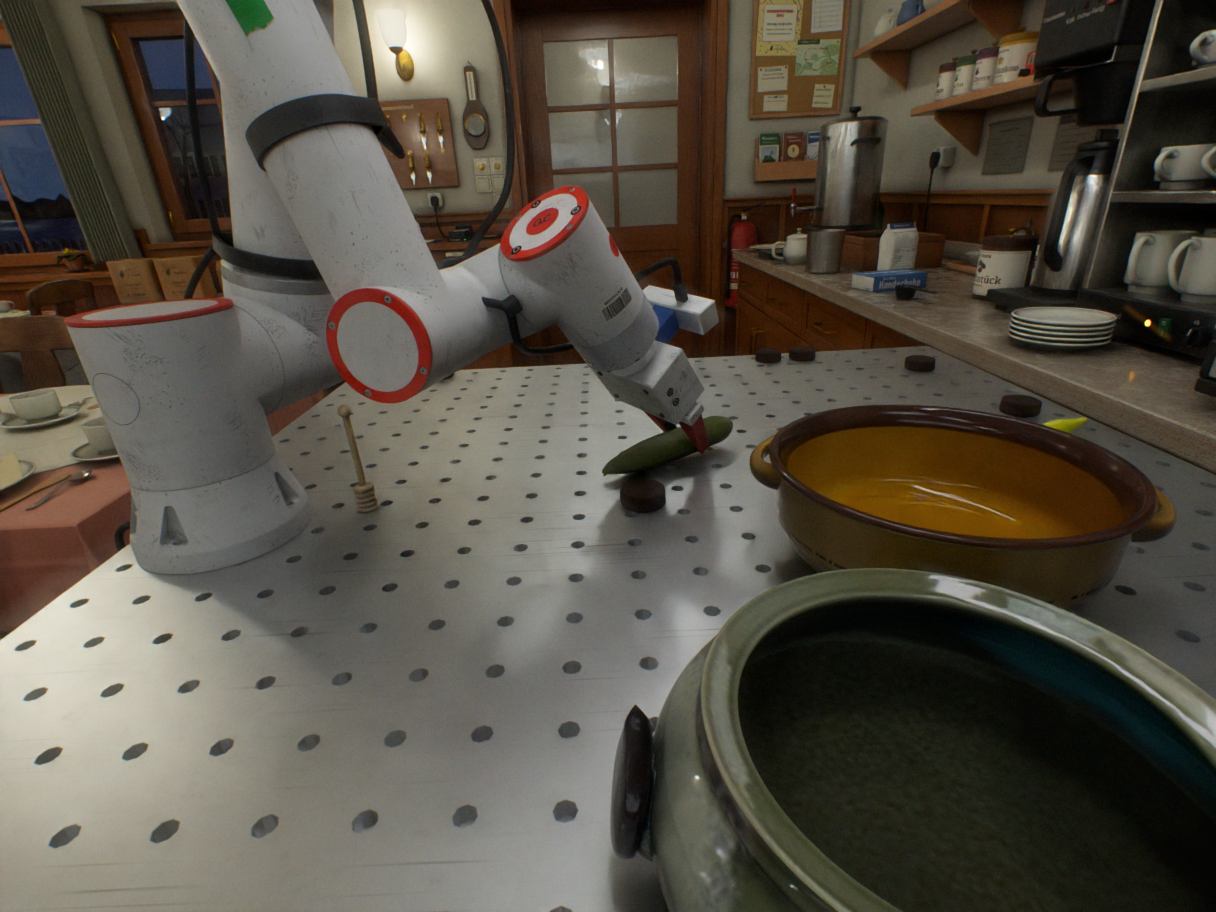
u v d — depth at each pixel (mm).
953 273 1871
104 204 3100
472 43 2947
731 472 659
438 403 937
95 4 2856
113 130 3065
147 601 489
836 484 572
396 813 308
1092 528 447
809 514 425
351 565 524
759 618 300
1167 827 261
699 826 222
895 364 1015
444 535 563
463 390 996
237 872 284
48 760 357
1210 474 602
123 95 3092
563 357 3842
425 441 789
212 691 393
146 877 284
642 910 261
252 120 380
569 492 633
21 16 2755
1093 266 1076
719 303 3435
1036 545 344
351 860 287
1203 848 249
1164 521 381
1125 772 283
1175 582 448
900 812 282
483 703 372
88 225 3129
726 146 3148
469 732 353
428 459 733
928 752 311
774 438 505
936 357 1052
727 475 652
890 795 290
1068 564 356
